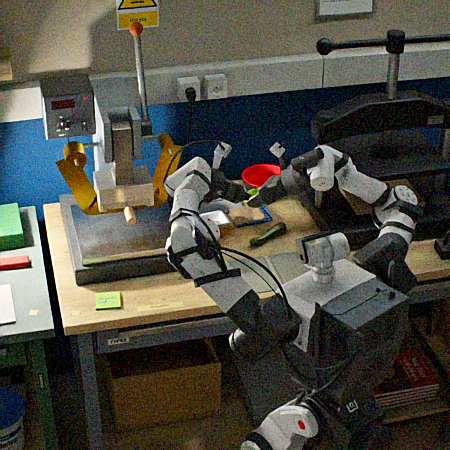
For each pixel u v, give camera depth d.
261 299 2.978
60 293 2.993
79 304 2.944
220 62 3.418
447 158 3.315
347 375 2.290
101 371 3.730
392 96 3.127
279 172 3.547
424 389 3.537
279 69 3.436
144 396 3.372
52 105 3.048
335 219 3.230
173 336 3.021
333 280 2.386
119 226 3.173
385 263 2.474
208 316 2.989
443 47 3.571
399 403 3.541
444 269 3.108
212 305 2.944
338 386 2.336
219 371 3.397
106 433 3.433
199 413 3.482
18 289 3.010
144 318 2.904
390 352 2.377
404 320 2.333
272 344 2.266
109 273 3.034
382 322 2.270
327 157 2.657
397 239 2.547
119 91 3.103
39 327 2.844
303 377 2.253
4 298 2.956
